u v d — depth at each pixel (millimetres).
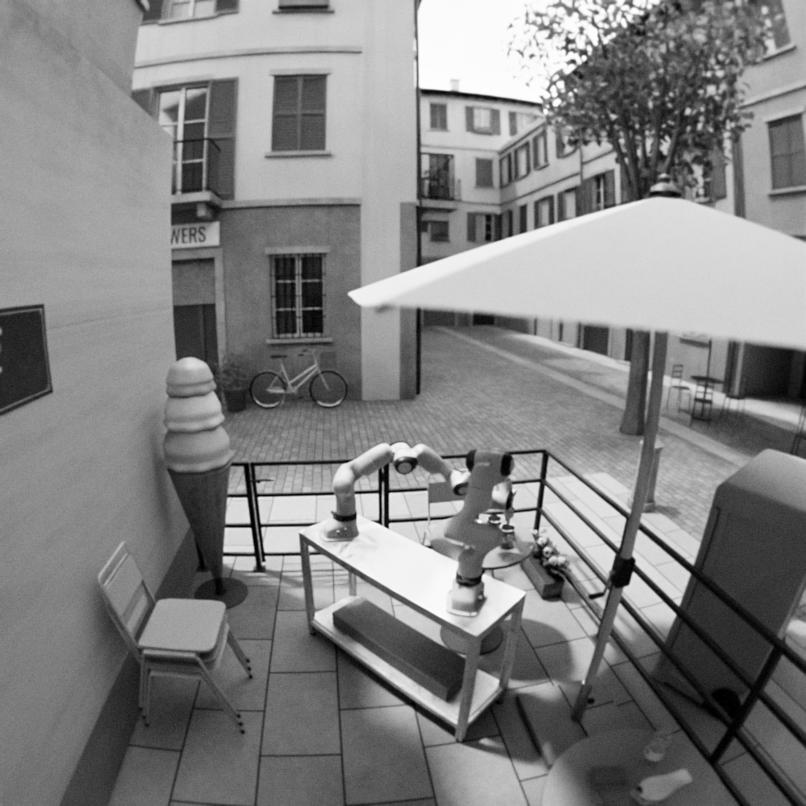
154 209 2645
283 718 2038
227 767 1690
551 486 3373
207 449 2659
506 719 2019
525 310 665
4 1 876
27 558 1309
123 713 1753
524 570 3365
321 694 2226
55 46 1250
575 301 677
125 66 1900
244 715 2031
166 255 2940
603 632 1765
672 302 647
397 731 1980
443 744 1888
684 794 886
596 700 2009
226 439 2816
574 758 1112
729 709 1681
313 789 1620
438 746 1877
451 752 1836
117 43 1748
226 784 1594
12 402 1309
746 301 625
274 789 1601
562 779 1042
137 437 2466
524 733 1914
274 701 2151
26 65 1113
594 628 2660
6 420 1272
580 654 2442
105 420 2066
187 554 3183
